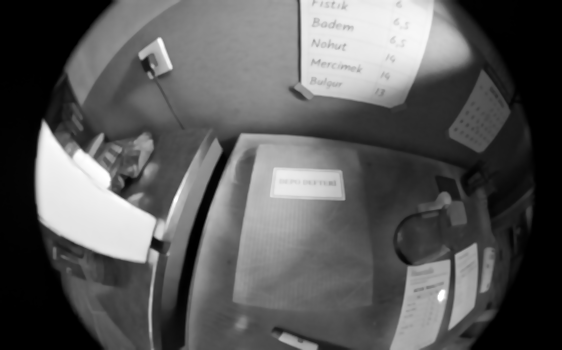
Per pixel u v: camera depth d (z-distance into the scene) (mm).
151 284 143
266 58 202
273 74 230
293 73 224
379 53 153
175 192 230
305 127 334
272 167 277
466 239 174
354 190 245
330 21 130
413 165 295
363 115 273
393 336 118
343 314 163
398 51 136
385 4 72
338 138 345
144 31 99
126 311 95
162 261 179
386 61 161
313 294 168
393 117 254
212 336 141
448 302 113
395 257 200
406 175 281
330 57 185
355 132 318
